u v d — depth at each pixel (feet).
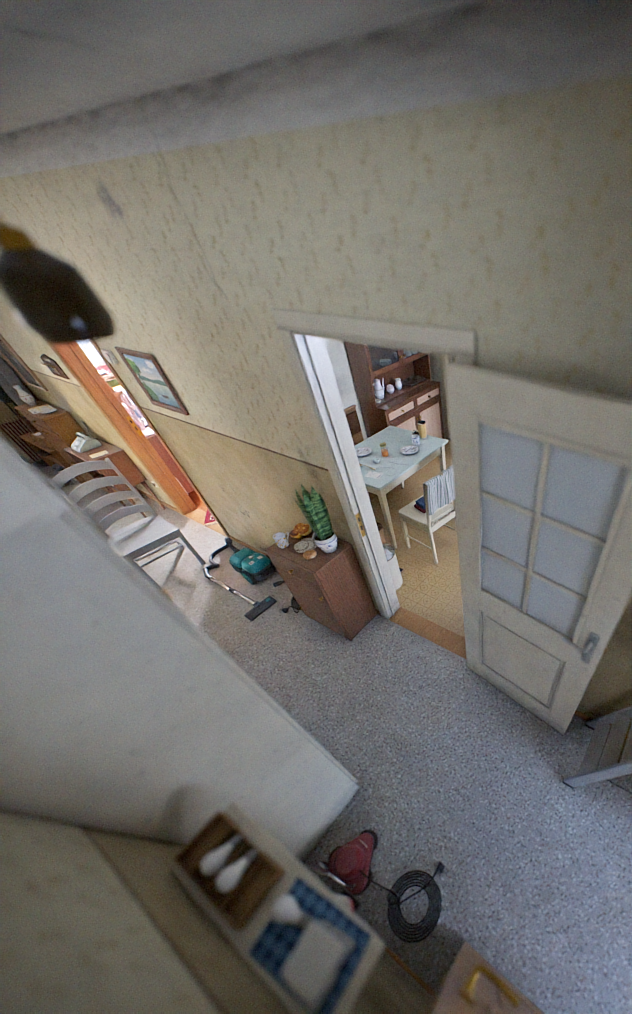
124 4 2.271
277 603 10.428
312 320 4.586
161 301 5.979
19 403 13.278
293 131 3.341
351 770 7.257
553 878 6.017
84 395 10.787
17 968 1.580
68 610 2.256
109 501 10.118
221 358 6.154
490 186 2.878
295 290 4.477
